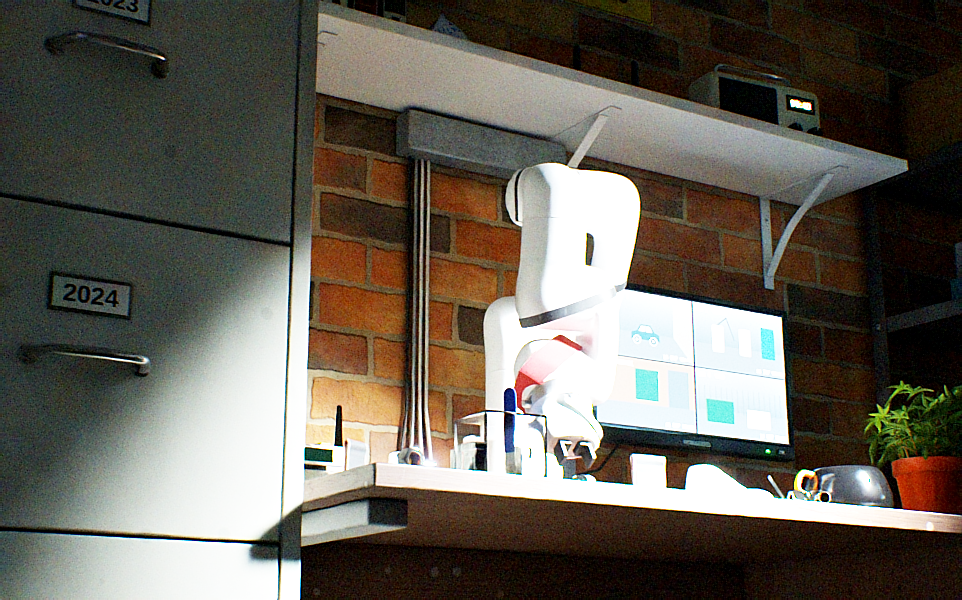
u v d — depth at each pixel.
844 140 2.980
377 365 2.263
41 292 1.362
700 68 2.800
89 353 1.327
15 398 1.326
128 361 1.351
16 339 1.339
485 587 2.086
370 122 2.358
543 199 1.715
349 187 2.309
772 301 2.763
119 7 1.468
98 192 1.414
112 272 1.404
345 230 2.287
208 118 1.498
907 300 2.974
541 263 1.713
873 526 1.776
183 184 1.465
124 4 1.472
